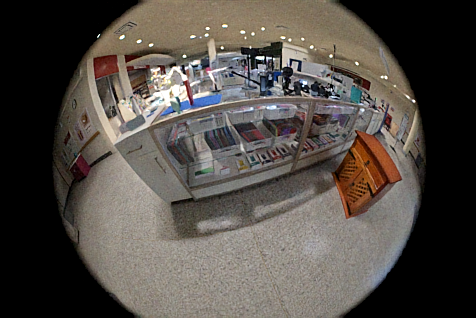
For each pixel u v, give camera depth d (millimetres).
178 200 1221
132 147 571
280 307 351
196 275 646
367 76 3141
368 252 395
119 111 2451
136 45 1484
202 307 376
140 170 714
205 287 561
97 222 724
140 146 580
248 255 799
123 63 1706
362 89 4336
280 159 1180
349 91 922
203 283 591
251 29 3207
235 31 3483
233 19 2039
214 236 940
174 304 327
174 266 680
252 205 1153
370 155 624
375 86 2871
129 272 427
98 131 1510
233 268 716
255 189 1284
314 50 5150
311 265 620
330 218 908
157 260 686
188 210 1135
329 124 1068
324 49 3826
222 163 1134
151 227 950
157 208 1133
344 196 1004
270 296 473
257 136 923
